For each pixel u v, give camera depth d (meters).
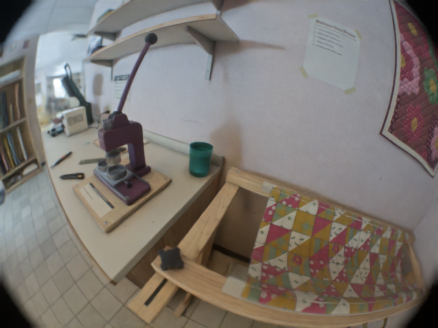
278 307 0.176
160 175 0.558
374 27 0.157
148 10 0.424
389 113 0.279
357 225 0.392
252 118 0.577
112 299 0.527
